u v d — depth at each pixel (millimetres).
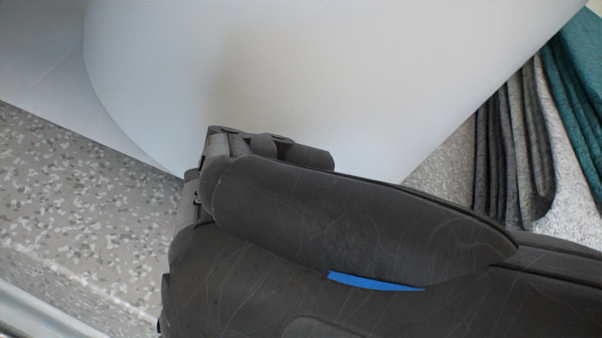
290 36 185
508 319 59
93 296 209
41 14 302
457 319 62
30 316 348
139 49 223
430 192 368
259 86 205
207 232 88
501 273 63
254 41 190
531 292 60
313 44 186
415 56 190
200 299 83
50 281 213
